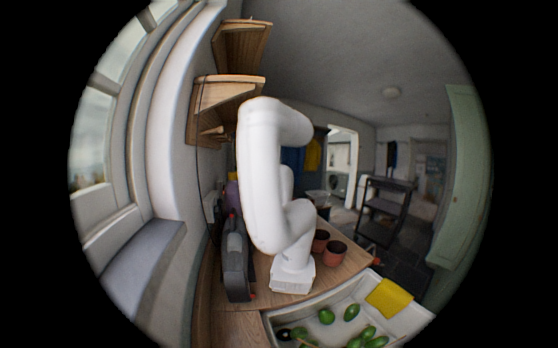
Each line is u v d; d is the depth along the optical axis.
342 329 0.138
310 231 0.248
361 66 0.747
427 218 1.379
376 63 0.609
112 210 0.055
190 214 0.257
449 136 0.645
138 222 0.112
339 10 0.208
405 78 0.571
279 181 0.159
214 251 0.353
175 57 0.128
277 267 0.273
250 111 0.155
